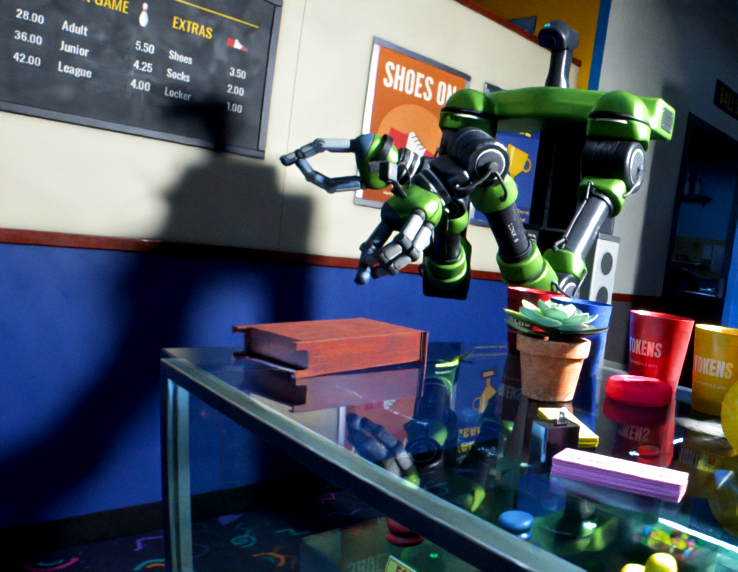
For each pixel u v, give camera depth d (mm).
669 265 3920
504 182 905
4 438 1425
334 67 2036
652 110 1367
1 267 1360
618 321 3594
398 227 839
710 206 8985
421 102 2361
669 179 3740
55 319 1489
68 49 1380
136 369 1696
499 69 2658
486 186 888
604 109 1302
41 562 1496
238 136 1816
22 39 1293
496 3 3376
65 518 1580
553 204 1583
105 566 1559
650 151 3514
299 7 1881
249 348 652
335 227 2180
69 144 1439
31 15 1296
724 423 600
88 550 1611
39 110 1356
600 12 3001
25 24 1290
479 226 2762
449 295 1315
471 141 852
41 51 1332
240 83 1781
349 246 2244
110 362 1630
